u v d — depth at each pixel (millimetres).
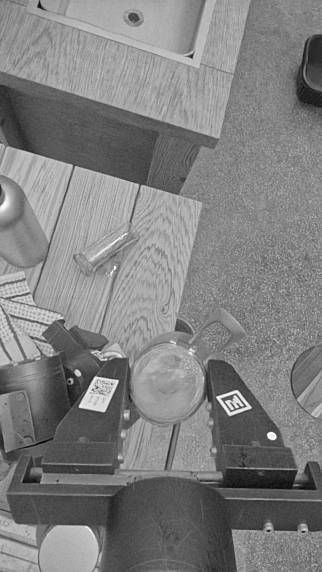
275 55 1844
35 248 534
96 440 196
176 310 620
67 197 627
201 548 140
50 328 440
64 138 969
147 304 615
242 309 1578
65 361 351
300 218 1700
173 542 139
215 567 137
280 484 181
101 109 672
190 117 674
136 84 670
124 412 226
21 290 582
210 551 140
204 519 150
